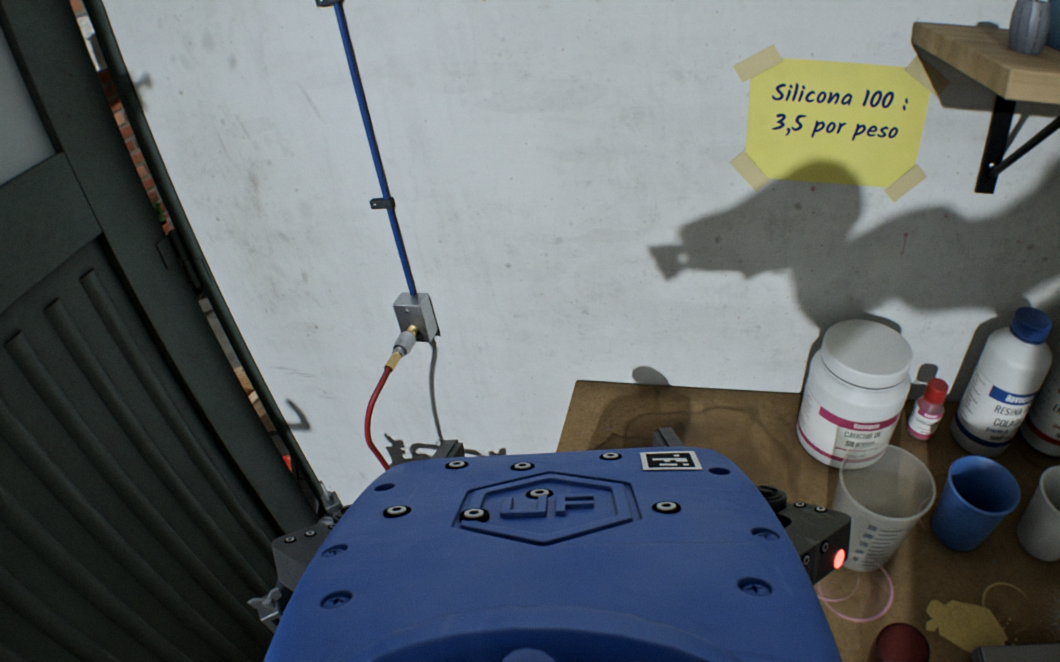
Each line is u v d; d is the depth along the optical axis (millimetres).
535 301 707
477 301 731
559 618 61
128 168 711
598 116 546
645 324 685
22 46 524
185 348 835
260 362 936
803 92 474
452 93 569
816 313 611
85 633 617
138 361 747
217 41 589
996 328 550
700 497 119
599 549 97
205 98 642
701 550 95
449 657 61
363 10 533
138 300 741
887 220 522
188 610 804
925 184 487
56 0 558
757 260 593
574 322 711
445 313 758
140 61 628
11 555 531
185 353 835
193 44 597
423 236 691
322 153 652
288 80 602
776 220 560
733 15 452
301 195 699
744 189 550
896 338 535
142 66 632
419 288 743
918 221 512
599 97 533
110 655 648
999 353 488
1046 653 353
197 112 657
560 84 535
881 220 524
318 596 90
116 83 657
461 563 96
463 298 734
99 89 646
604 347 723
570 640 59
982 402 519
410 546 105
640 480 131
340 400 937
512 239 661
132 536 721
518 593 85
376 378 877
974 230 496
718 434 651
